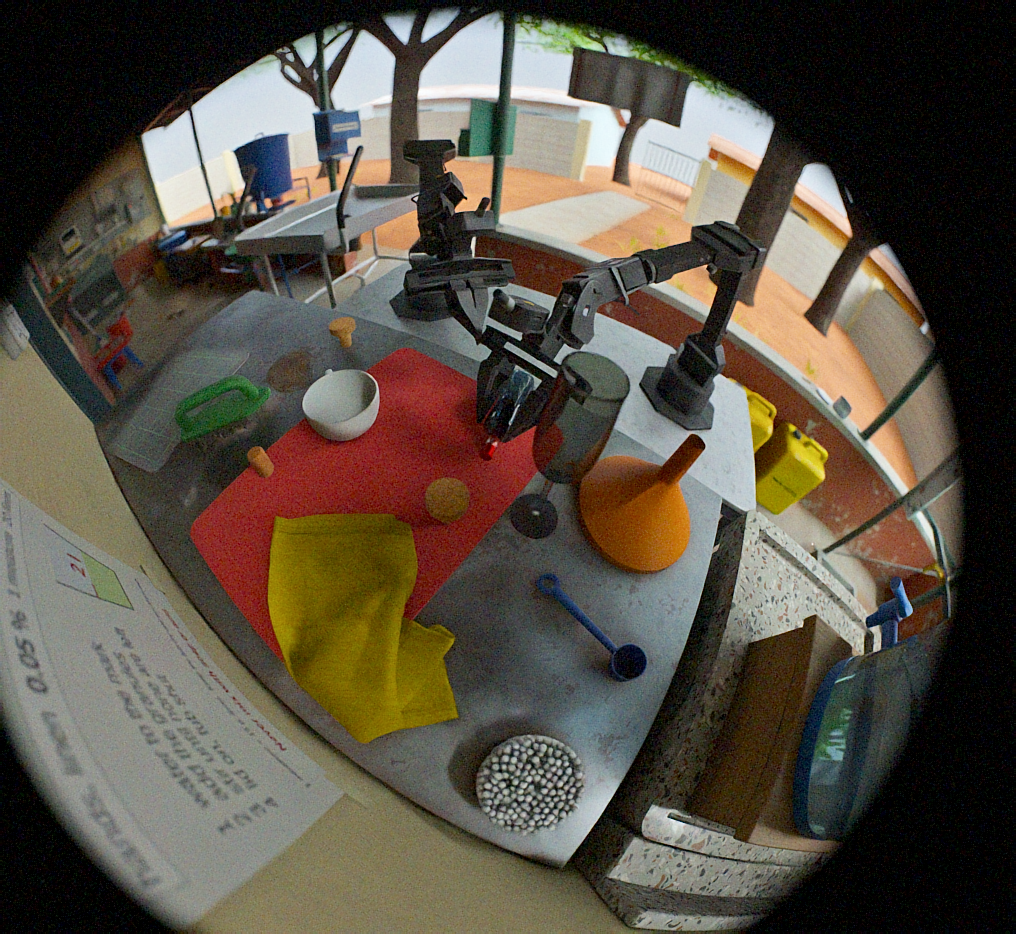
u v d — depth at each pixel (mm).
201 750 131
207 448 446
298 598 346
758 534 384
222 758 140
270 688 306
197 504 402
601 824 281
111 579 193
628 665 323
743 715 265
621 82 471
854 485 1031
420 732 297
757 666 292
